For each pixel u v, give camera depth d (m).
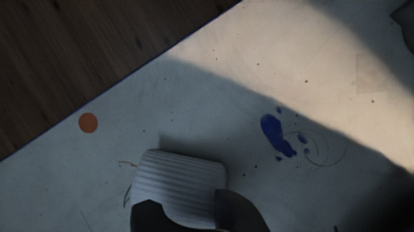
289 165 0.309
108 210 0.342
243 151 0.314
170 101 0.318
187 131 0.319
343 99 0.295
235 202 0.173
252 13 0.298
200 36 0.307
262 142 0.310
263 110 0.307
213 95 0.312
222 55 0.306
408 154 0.293
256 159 0.313
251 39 0.300
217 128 0.315
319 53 0.293
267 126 0.307
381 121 0.293
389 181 0.298
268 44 0.299
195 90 0.313
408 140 0.291
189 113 0.317
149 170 0.255
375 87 0.290
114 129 0.330
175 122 0.320
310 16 0.291
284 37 0.296
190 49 0.309
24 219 0.357
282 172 0.311
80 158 0.339
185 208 0.245
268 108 0.306
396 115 0.290
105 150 0.334
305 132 0.303
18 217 0.358
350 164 0.301
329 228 0.311
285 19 0.294
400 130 0.291
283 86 0.301
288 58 0.298
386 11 0.282
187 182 0.249
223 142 0.316
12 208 0.358
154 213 0.160
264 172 0.313
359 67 0.290
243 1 0.297
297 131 0.304
